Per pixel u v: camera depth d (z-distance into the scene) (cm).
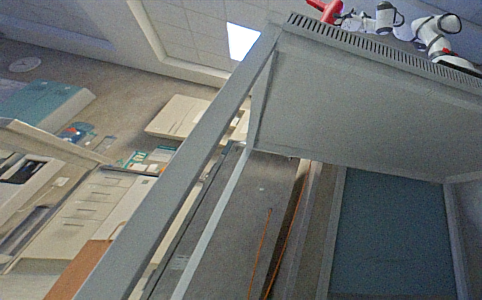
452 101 61.5
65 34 349.9
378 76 54.5
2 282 187.8
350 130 99.0
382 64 56.1
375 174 162.7
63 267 224.2
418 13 251.1
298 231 125.8
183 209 279.5
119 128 340.5
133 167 286.4
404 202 158.1
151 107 373.6
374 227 141.0
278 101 80.9
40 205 249.3
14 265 213.3
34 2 309.8
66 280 120.2
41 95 302.8
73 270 123.0
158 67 393.0
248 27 315.9
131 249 22.5
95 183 264.6
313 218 127.3
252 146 117.3
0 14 333.1
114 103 357.6
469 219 163.4
